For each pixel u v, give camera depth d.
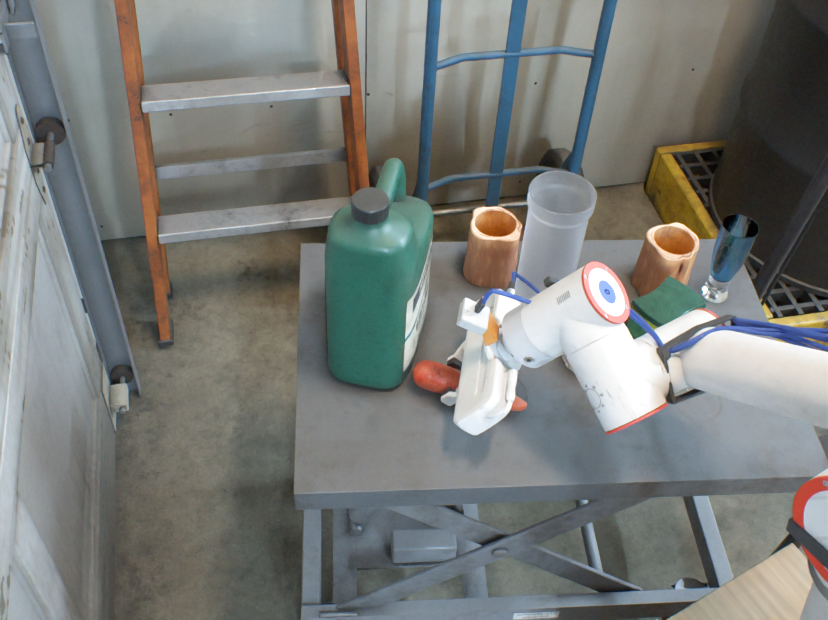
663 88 2.329
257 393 2.012
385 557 1.619
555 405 1.279
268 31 1.981
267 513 1.817
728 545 1.822
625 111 2.356
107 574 1.634
